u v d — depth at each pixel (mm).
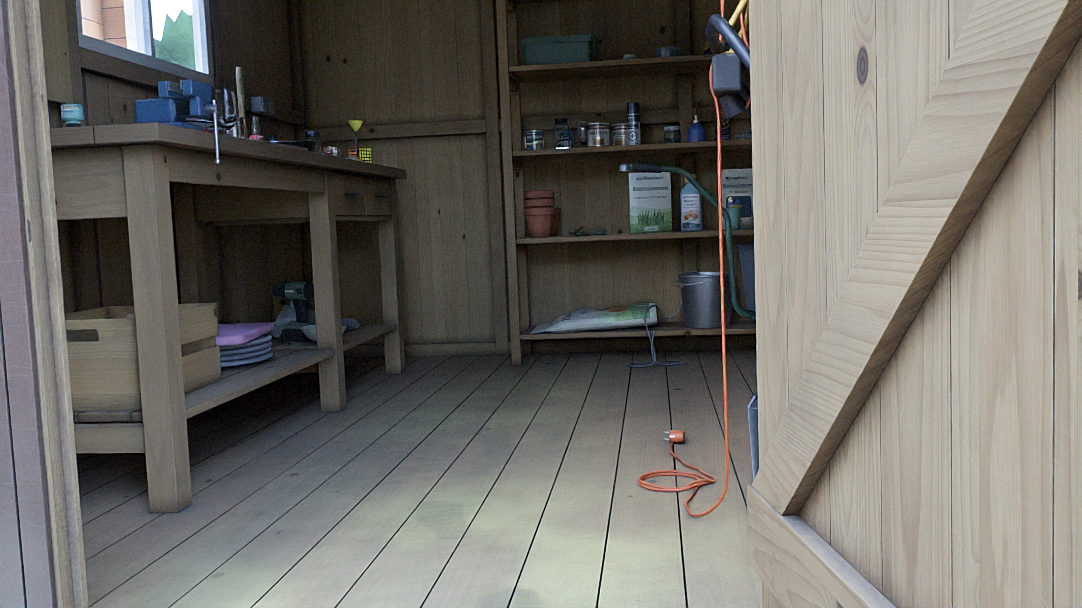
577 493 2202
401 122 4567
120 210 2142
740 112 1831
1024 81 541
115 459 2732
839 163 876
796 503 1017
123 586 1732
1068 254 537
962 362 664
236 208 3297
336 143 4615
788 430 1003
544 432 2852
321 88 4601
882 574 822
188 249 3318
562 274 4537
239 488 2366
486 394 3528
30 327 1316
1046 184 555
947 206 636
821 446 908
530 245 4545
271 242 4123
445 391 3626
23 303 1310
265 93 4245
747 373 3754
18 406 1325
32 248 1323
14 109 1297
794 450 986
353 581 1710
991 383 627
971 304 648
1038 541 580
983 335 634
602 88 4440
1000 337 613
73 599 1391
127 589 1717
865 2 802
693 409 3101
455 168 4555
